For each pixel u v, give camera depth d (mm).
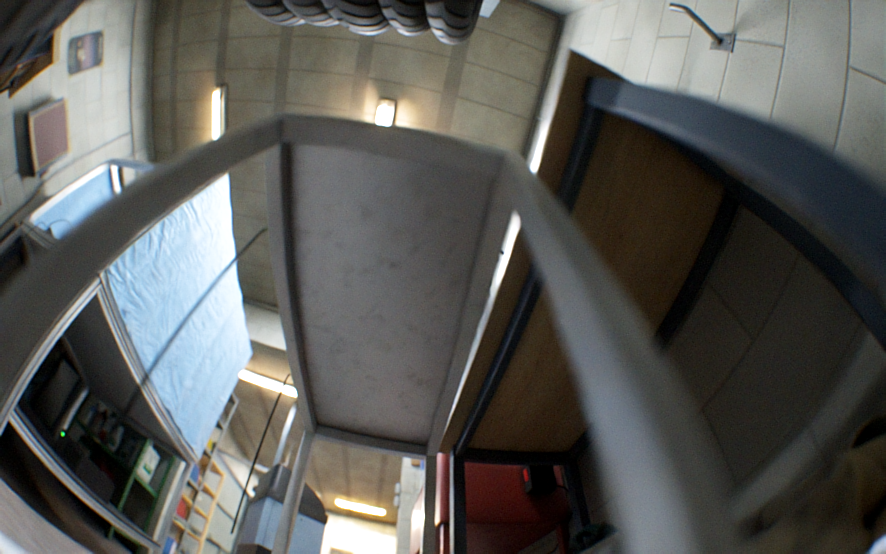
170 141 2053
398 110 2114
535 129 2096
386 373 689
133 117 1614
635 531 82
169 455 1453
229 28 1642
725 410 440
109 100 1224
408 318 606
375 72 1965
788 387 287
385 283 565
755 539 150
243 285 2908
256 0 410
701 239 540
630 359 124
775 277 363
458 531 685
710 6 471
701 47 553
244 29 1674
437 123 2166
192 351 1166
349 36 1815
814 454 179
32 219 439
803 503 99
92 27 680
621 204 513
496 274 2571
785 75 280
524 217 295
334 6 457
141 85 1576
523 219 297
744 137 136
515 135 2199
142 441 1226
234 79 1876
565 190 471
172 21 1458
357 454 4590
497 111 2113
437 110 2117
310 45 1823
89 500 341
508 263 580
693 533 57
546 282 223
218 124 2012
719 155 173
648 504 81
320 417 800
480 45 1870
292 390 3656
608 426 120
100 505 389
